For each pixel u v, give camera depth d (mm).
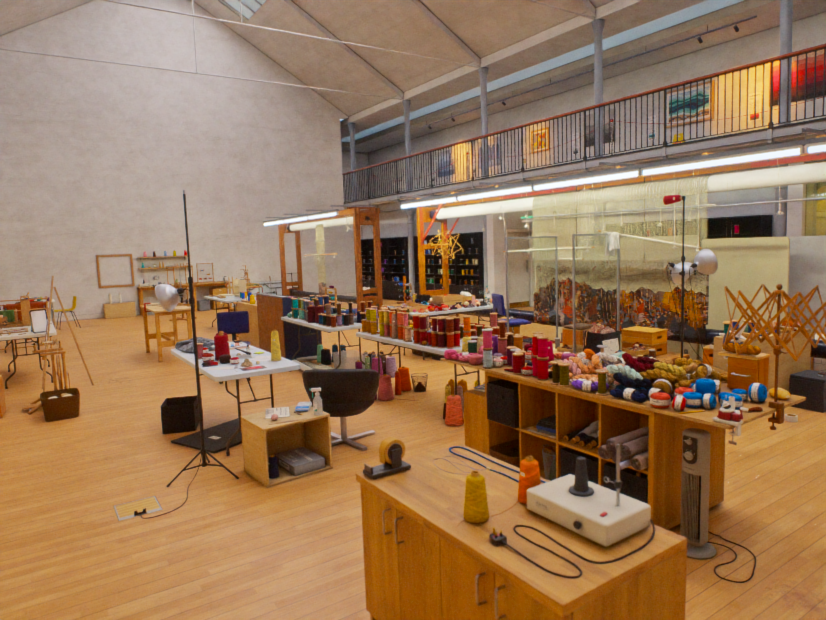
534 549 1876
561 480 2207
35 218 15810
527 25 13060
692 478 3196
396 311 6794
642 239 7838
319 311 8004
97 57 16367
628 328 7594
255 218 19215
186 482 4473
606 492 2086
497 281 15140
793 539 3310
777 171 6366
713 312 7881
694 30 12620
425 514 2151
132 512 3975
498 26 13464
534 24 12944
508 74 15528
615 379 3589
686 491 3286
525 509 2163
